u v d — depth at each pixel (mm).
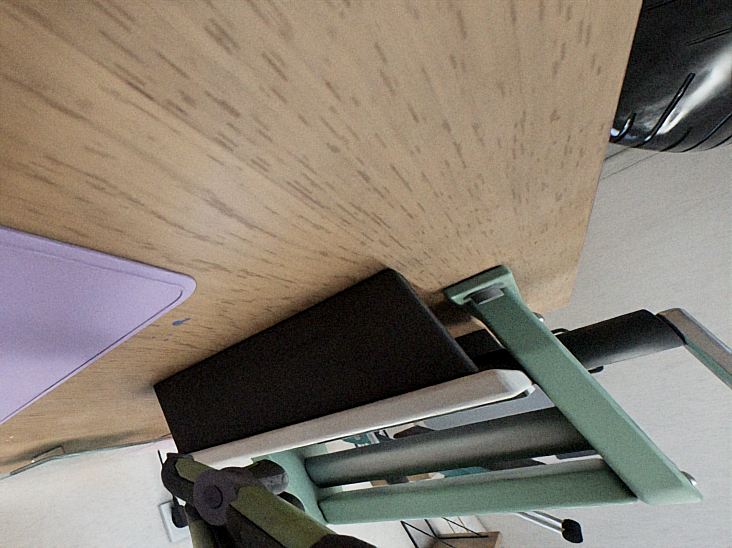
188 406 260
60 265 107
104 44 57
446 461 290
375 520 313
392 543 1406
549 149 113
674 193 1699
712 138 557
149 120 72
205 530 121
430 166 107
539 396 1575
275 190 101
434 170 109
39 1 51
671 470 197
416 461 304
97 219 95
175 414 268
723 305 1596
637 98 532
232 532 104
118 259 111
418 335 164
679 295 1678
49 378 204
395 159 100
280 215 112
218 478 111
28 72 59
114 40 57
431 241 157
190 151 81
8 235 90
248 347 226
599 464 239
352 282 181
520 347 222
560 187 139
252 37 62
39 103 64
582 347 242
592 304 1863
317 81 72
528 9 69
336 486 389
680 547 1647
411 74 76
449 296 225
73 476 773
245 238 120
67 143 72
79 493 761
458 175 115
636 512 1737
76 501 748
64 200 86
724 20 457
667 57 495
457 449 285
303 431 191
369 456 330
